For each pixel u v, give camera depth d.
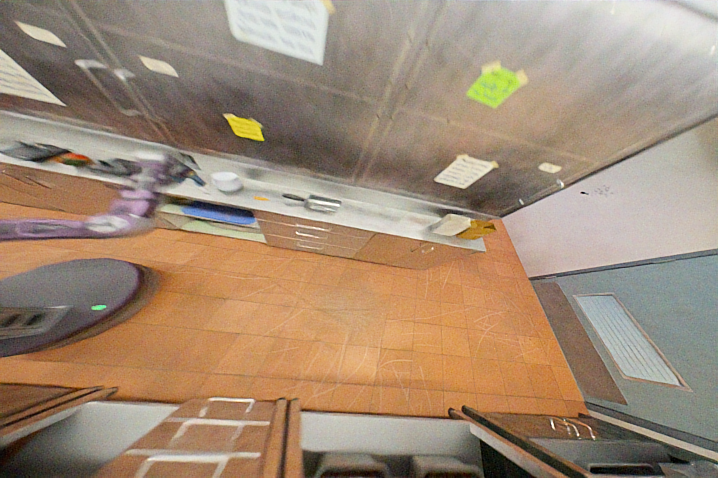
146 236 1.385
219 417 0.686
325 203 1.057
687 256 1.163
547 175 0.793
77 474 0.616
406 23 0.432
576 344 1.416
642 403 1.064
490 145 0.697
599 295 1.436
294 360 1.067
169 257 1.316
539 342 1.486
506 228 2.579
